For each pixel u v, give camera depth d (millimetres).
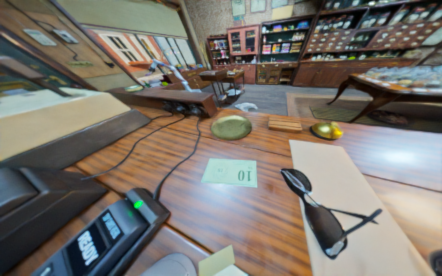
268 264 130
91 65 1470
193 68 2828
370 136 302
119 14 1700
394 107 1751
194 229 159
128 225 138
